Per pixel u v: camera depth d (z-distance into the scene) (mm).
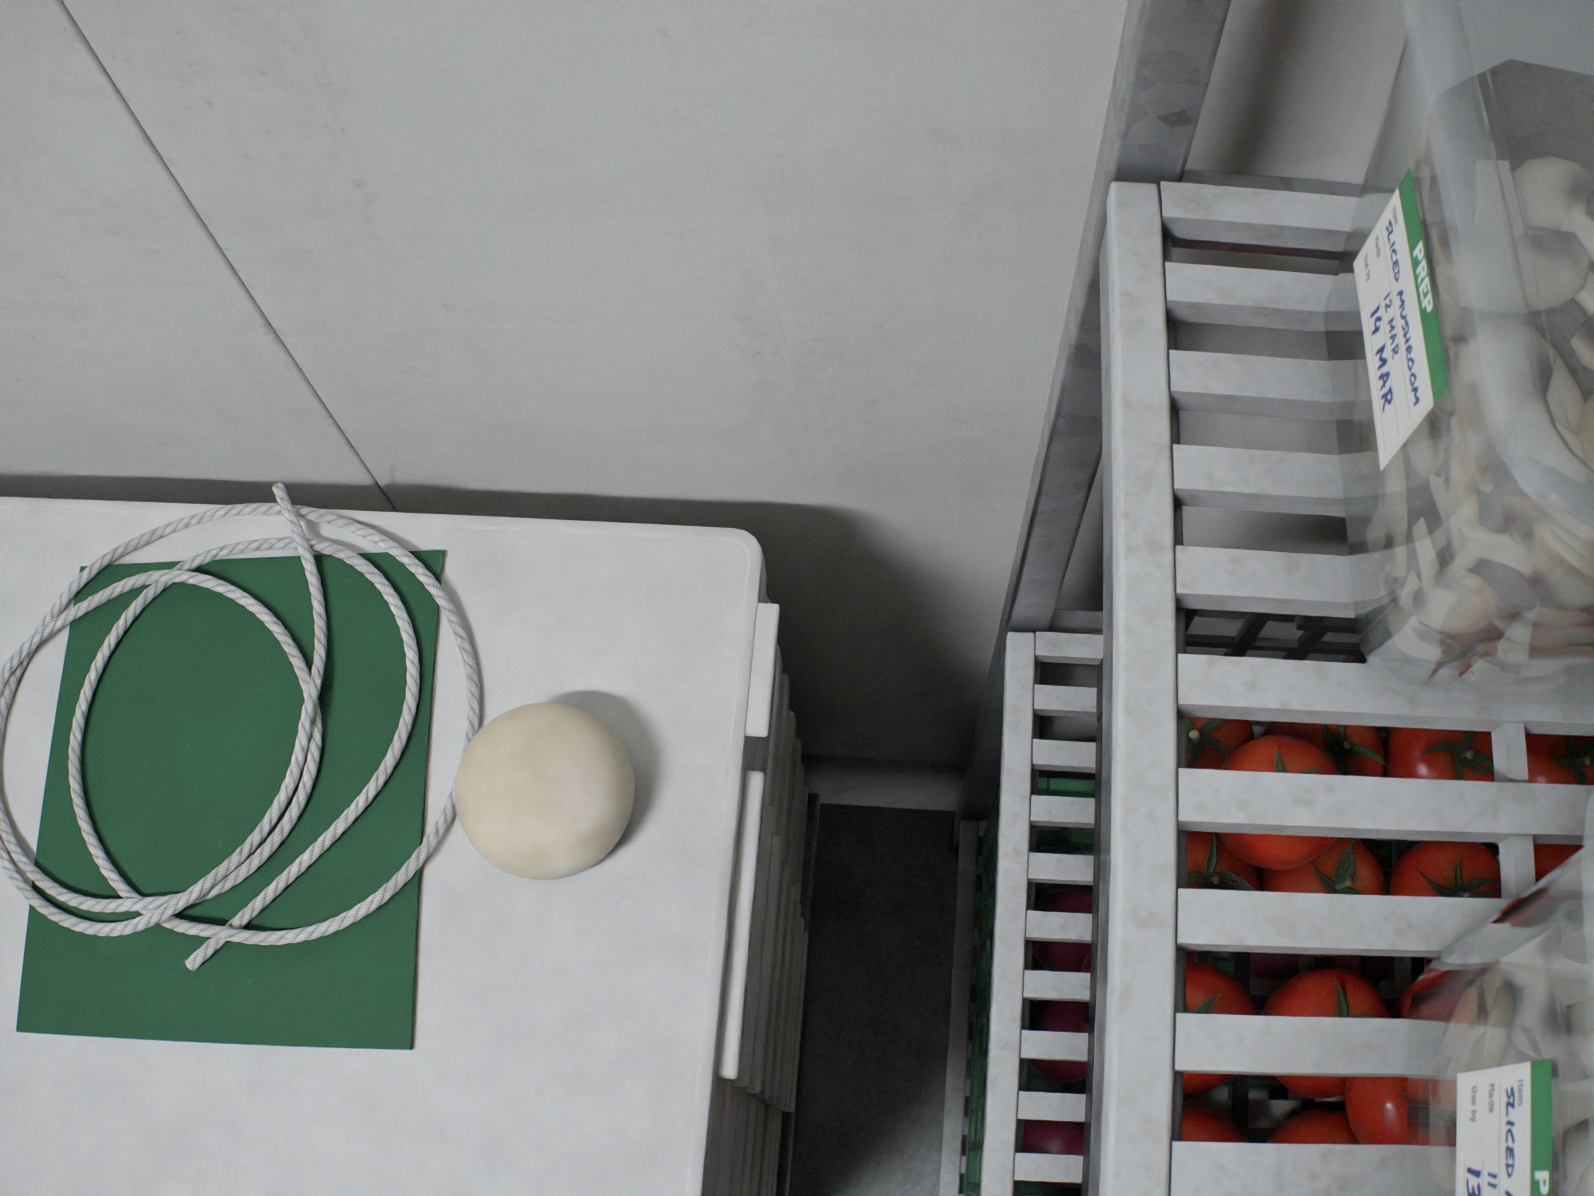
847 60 504
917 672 1121
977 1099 1060
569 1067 643
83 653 728
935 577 944
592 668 716
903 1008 1311
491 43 506
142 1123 638
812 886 1245
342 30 501
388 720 706
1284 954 1108
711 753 697
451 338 707
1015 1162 701
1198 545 864
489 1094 640
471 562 741
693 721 703
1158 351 413
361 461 848
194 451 848
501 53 511
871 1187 1251
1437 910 349
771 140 550
